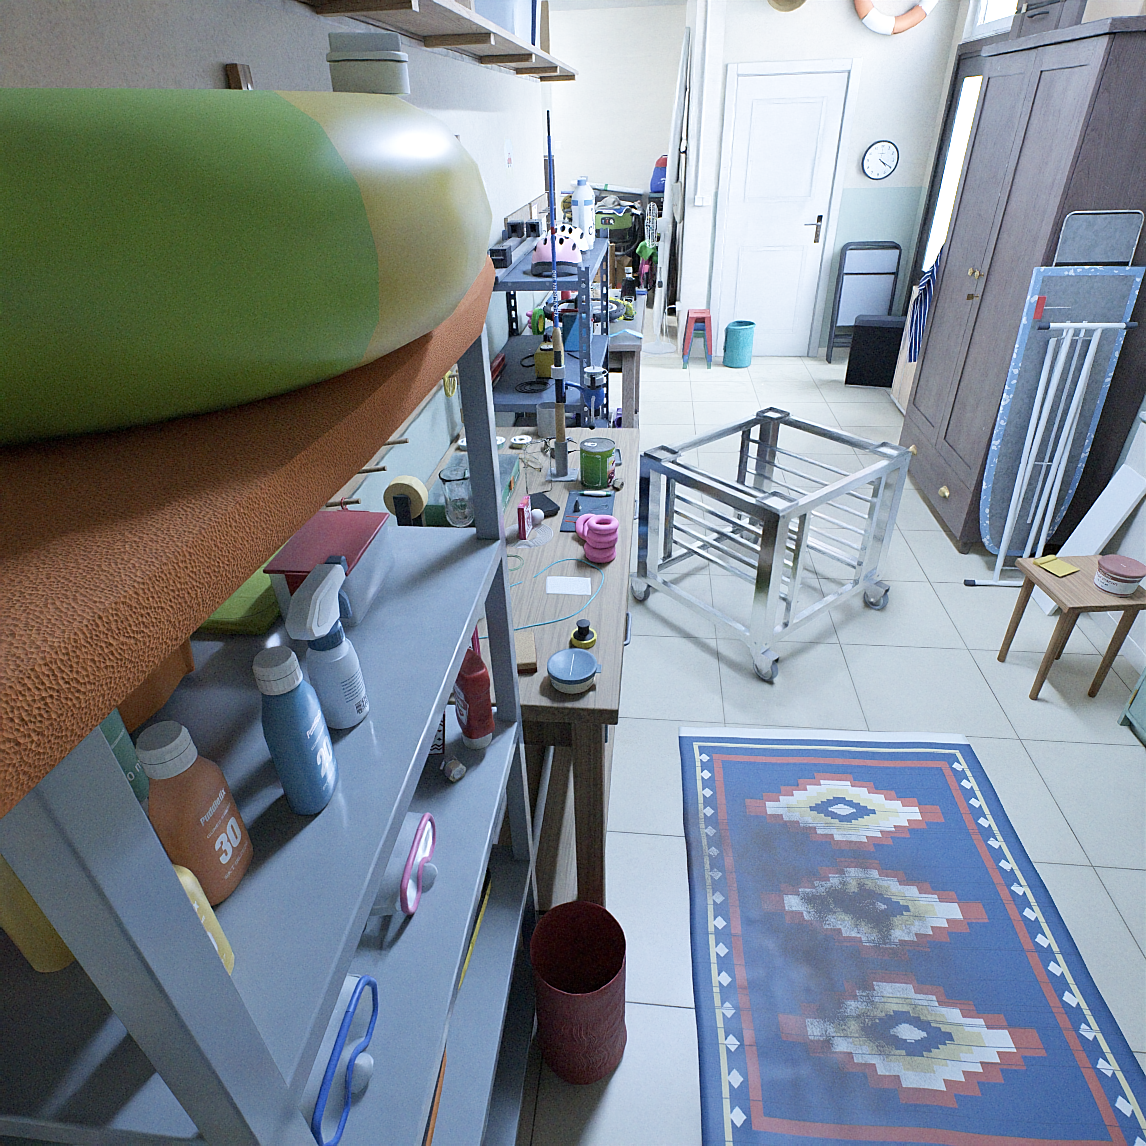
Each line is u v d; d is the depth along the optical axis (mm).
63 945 512
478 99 2597
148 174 277
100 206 267
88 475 302
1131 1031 1613
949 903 1880
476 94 2567
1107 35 2310
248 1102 406
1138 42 2303
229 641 850
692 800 2189
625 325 3590
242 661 817
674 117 5884
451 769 1109
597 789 1425
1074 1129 1457
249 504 303
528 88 3543
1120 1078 1531
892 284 5663
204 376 319
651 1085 1551
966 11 4717
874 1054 1584
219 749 701
